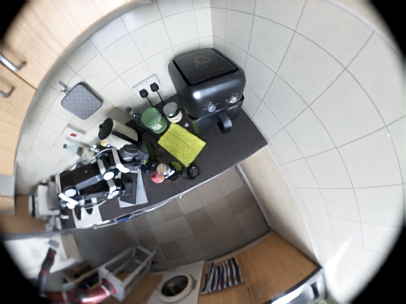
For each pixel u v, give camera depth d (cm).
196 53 36.3
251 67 35.4
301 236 39.4
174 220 119.2
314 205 28.3
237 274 50.0
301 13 8.0
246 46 30.3
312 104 20.1
